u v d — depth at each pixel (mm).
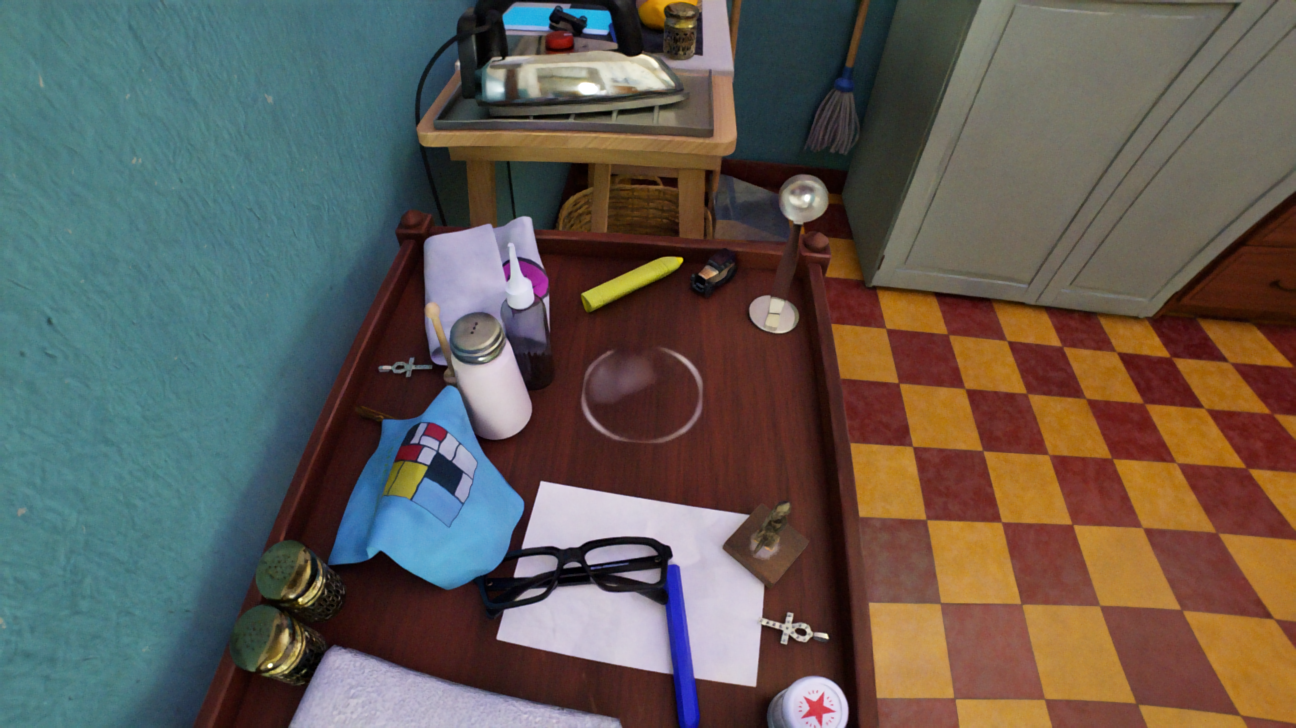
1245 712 976
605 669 370
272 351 480
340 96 535
